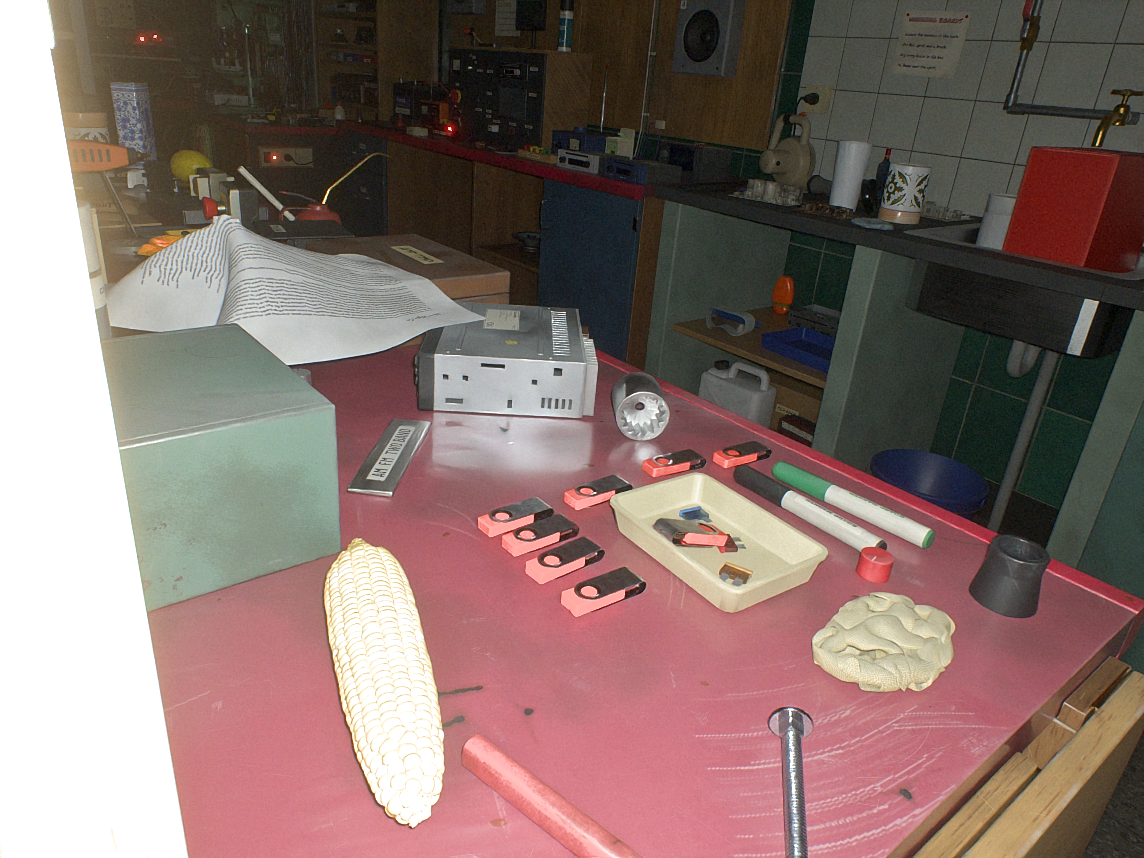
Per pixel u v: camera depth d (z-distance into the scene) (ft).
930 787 1.240
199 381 1.622
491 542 1.784
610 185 8.096
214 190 4.686
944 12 7.228
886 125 7.871
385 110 13.661
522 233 10.828
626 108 10.544
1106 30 6.315
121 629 0.296
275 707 1.290
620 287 8.437
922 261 6.178
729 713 1.354
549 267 9.340
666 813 1.160
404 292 2.797
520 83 10.223
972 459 7.868
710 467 2.216
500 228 10.849
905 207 6.534
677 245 7.890
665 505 1.955
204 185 4.678
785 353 7.496
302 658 1.399
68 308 0.247
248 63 14.055
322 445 1.580
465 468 2.101
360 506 1.885
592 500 1.955
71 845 0.315
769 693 1.406
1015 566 1.641
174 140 18.022
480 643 1.470
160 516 1.426
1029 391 7.320
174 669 1.351
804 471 2.112
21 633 0.274
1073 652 1.577
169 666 1.357
